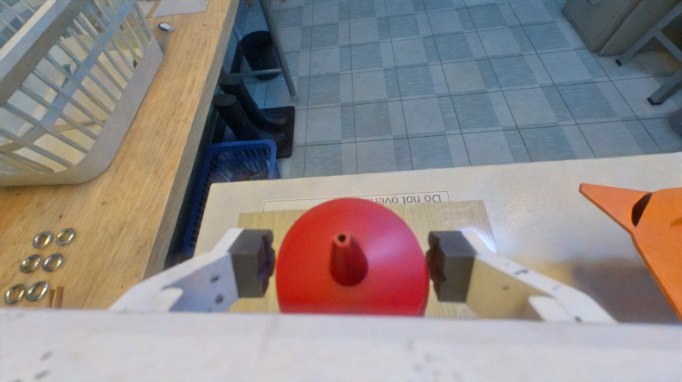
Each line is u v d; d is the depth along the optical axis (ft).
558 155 4.670
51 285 1.398
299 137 5.533
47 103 1.346
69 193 1.675
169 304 0.199
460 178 1.127
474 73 5.810
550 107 5.163
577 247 0.949
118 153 1.789
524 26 6.329
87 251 1.468
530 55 5.869
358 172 4.975
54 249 1.498
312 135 5.518
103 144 1.686
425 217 1.054
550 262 0.937
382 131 5.359
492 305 0.247
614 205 0.671
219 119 5.650
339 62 6.494
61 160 1.486
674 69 5.245
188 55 2.225
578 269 0.917
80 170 1.604
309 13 7.635
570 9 6.161
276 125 5.577
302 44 6.998
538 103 5.240
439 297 0.276
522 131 4.983
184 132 1.811
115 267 1.404
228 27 2.486
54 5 1.318
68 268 1.433
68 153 1.814
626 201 0.672
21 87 1.238
